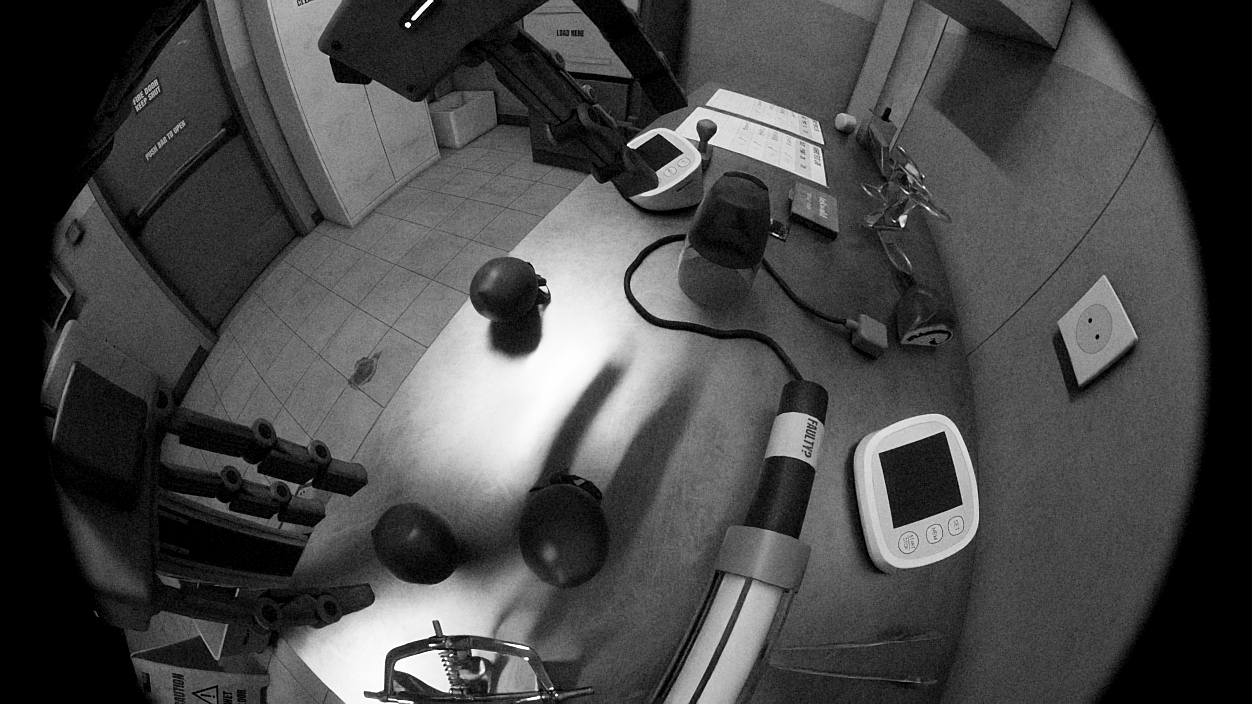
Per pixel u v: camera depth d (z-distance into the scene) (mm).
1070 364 153
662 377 298
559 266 359
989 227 318
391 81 88
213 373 1094
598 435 269
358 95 1232
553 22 1192
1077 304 142
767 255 392
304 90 910
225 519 359
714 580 215
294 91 860
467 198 1823
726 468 260
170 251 745
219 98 633
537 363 298
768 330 332
